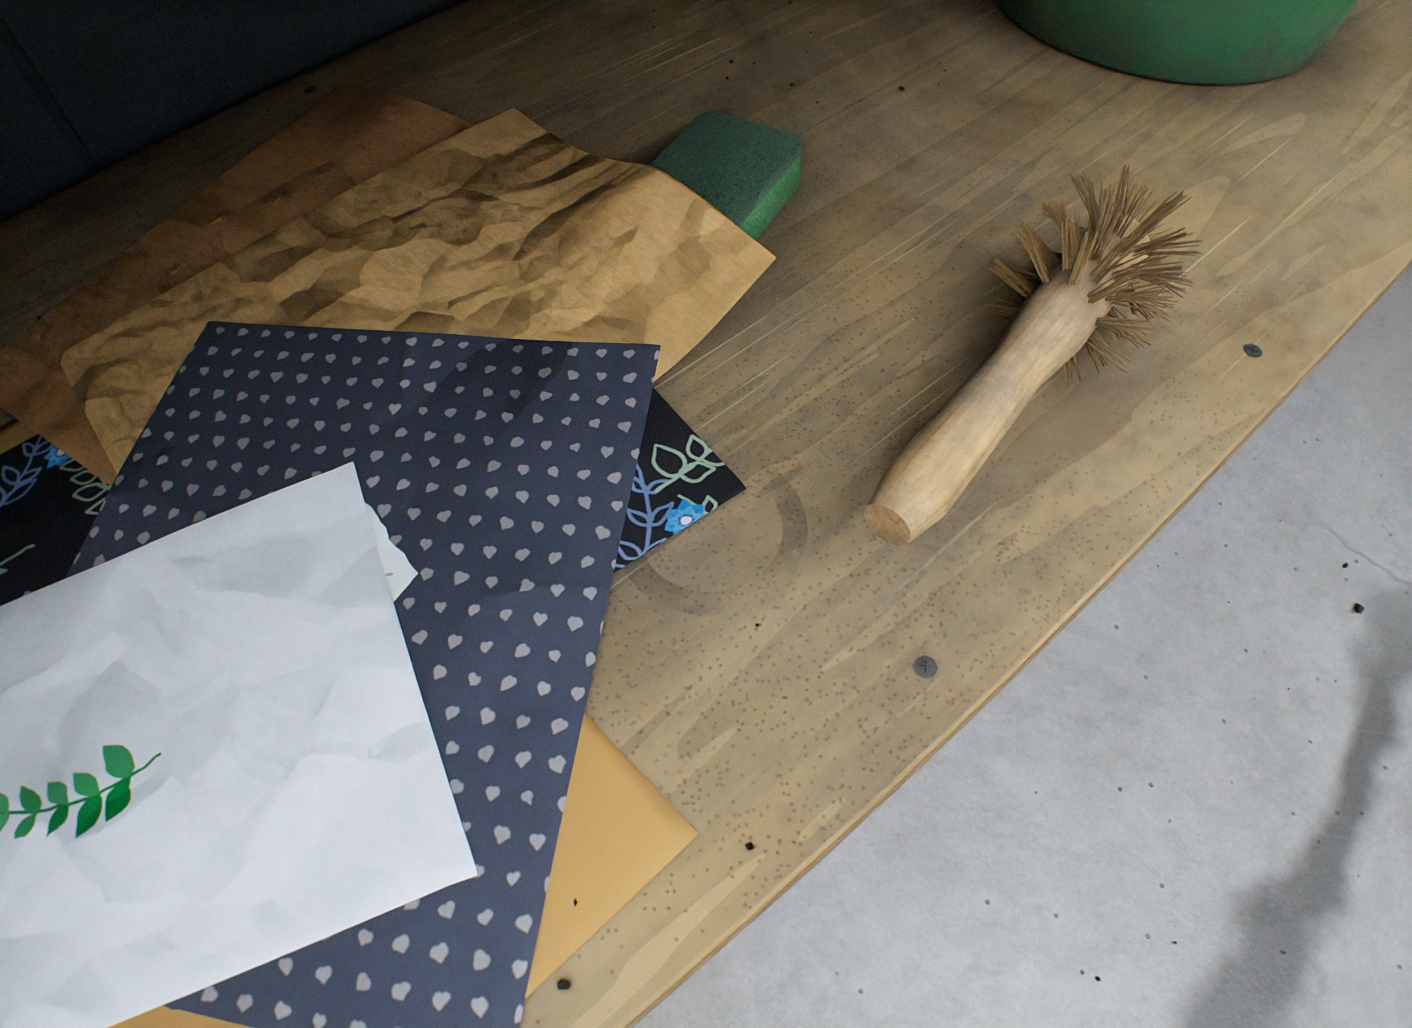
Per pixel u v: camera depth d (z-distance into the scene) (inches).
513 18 24.81
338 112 22.36
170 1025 10.79
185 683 13.43
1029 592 13.78
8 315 18.93
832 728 12.75
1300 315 16.82
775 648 13.50
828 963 19.24
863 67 22.35
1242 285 17.35
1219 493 25.56
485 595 14.13
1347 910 18.97
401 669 13.42
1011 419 13.25
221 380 17.01
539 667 13.41
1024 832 20.58
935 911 19.72
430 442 15.89
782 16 24.04
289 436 16.09
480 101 22.36
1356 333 28.89
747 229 17.88
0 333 18.60
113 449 16.22
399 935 11.35
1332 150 19.82
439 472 15.50
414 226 19.41
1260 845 19.96
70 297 18.98
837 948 19.41
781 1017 18.67
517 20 24.72
